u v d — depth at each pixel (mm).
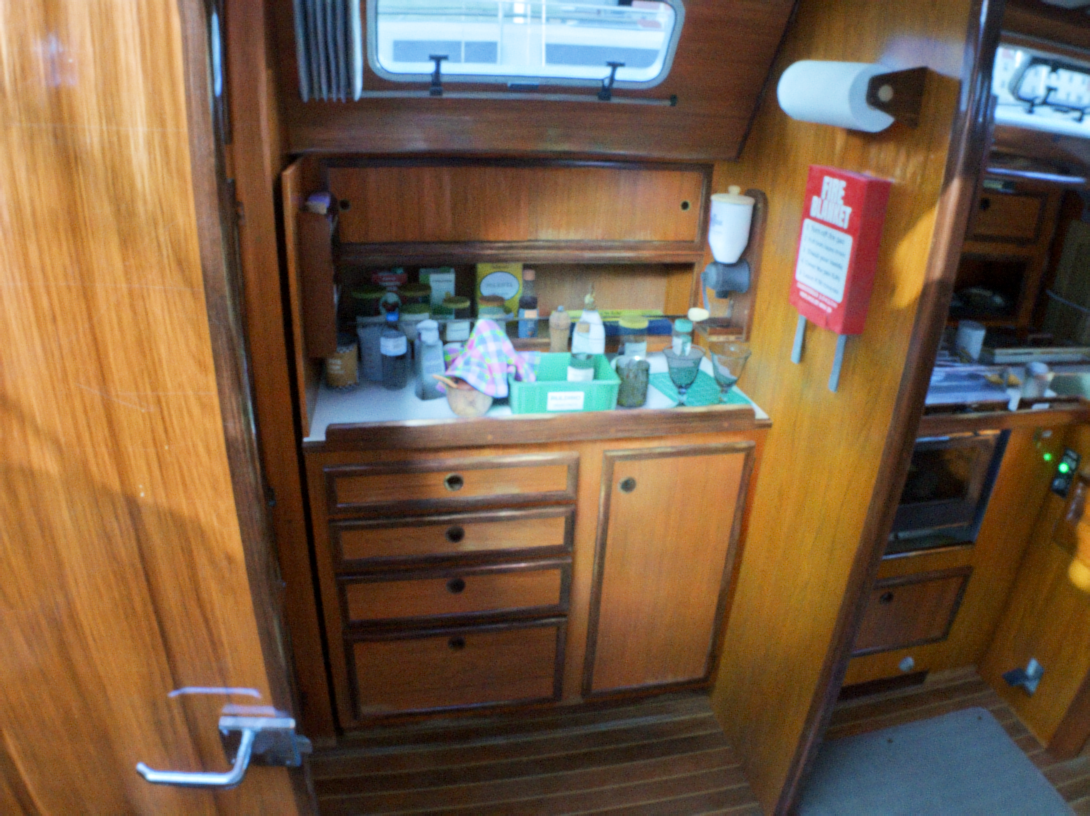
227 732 684
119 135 473
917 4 1059
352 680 1710
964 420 1610
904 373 1163
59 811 749
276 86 1319
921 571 1881
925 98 1071
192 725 700
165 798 745
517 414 1519
